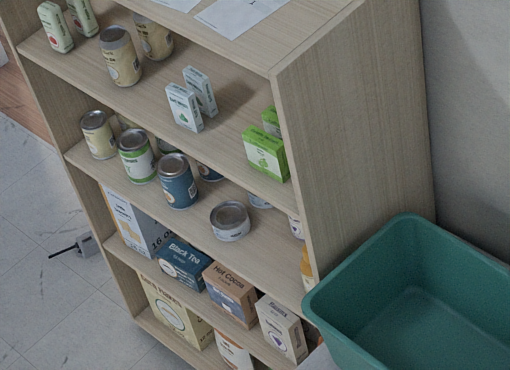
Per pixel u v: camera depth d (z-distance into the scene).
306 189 1.804
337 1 1.702
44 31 2.370
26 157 3.769
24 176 3.704
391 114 1.902
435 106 1.984
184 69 2.046
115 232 2.866
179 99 2.011
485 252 2.137
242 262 2.268
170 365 3.056
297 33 1.664
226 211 2.326
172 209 2.409
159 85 2.175
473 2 1.727
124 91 2.181
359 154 1.881
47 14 2.216
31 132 3.857
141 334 3.149
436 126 2.022
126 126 2.581
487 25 1.738
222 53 1.680
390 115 1.901
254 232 2.320
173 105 2.043
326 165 1.817
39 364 3.138
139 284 3.045
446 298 2.044
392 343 2.023
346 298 1.975
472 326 2.014
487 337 1.994
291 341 2.406
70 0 2.251
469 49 1.809
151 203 2.434
